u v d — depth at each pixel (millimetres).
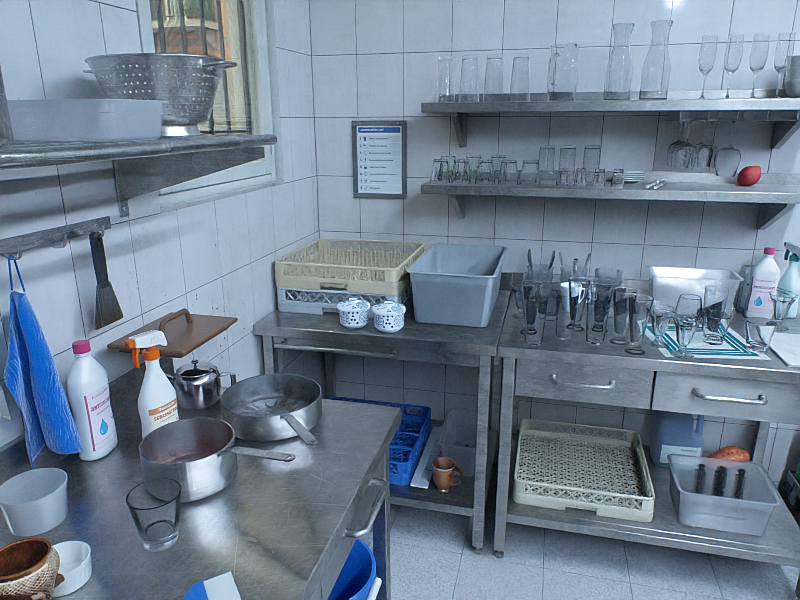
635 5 2195
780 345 1939
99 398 1299
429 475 2376
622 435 2575
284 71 2308
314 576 995
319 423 1472
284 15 2276
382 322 2065
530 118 2397
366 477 1265
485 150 2477
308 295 2280
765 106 1923
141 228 1563
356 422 1476
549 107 2086
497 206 2529
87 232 1329
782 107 1913
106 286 1361
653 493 2131
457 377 2804
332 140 2628
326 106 2591
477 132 2464
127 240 1514
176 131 1256
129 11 1464
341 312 2115
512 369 2011
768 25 2111
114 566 1004
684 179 2304
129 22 1467
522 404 2760
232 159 1374
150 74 1162
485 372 2038
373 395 2945
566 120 2366
